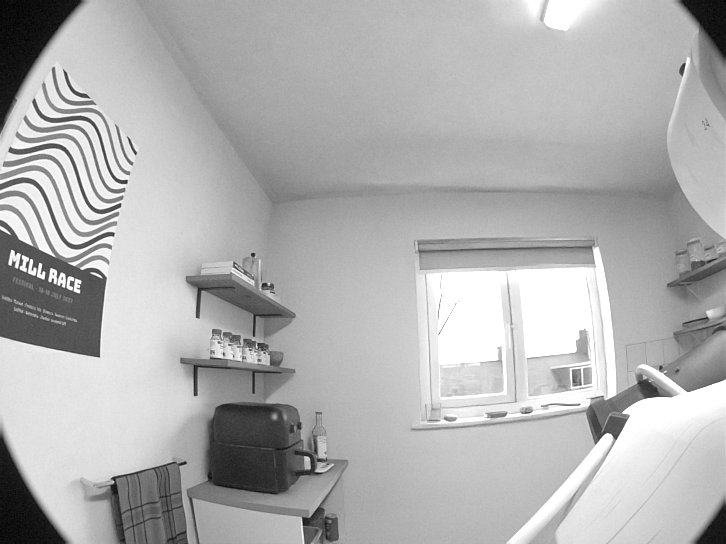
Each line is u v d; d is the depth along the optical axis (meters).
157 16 0.726
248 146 1.505
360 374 1.781
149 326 0.916
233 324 1.510
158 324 0.963
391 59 1.067
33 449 0.399
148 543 0.600
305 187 1.910
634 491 0.071
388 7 0.848
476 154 1.632
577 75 1.051
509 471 1.594
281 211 2.044
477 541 1.498
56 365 0.529
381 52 1.034
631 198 1.928
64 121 0.520
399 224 1.972
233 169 1.524
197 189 1.214
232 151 1.502
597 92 1.116
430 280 2.009
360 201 2.023
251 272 1.472
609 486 0.089
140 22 0.697
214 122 1.302
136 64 0.744
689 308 1.706
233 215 1.541
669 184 1.708
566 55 0.966
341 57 1.050
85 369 0.625
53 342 0.528
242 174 1.628
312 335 1.847
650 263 1.810
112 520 0.566
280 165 1.684
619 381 1.656
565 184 1.860
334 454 1.682
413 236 1.948
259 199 1.860
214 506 0.930
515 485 1.569
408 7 0.847
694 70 0.057
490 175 1.815
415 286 1.877
